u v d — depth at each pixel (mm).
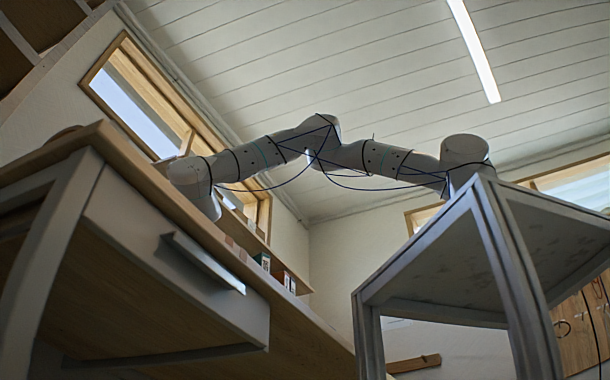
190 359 990
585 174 2947
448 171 1170
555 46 2459
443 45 2503
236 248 932
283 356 1264
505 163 3142
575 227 808
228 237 920
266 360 1287
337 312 2870
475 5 2309
